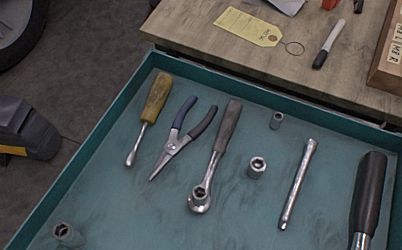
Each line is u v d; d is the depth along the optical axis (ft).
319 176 1.629
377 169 1.543
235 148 1.700
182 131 1.746
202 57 1.916
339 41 1.941
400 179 1.576
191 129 1.754
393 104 1.707
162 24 1.982
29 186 4.378
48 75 5.375
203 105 1.839
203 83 1.908
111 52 5.683
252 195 1.568
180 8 2.063
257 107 1.841
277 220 1.508
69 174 1.519
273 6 2.093
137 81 1.835
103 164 1.633
